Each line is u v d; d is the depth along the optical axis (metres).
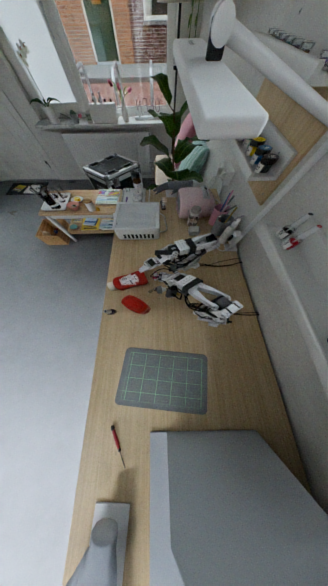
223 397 0.404
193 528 0.199
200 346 0.460
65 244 1.579
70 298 1.316
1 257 1.522
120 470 0.346
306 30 0.297
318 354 0.238
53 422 0.946
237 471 0.271
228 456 0.301
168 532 0.301
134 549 0.297
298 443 0.369
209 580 0.159
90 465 0.350
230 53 0.635
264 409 0.391
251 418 0.384
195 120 0.118
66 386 1.030
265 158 0.359
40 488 0.823
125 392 0.409
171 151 1.619
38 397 1.004
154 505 0.316
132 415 0.389
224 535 0.192
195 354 0.448
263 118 0.105
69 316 1.245
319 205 0.302
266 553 0.177
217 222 0.581
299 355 0.358
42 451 0.888
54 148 1.726
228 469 0.275
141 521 0.313
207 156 0.942
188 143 0.803
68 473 0.847
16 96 1.321
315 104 0.204
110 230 1.461
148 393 0.407
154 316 0.503
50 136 1.612
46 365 1.088
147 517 0.315
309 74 0.228
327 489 0.305
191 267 0.580
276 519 0.206
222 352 0.452
